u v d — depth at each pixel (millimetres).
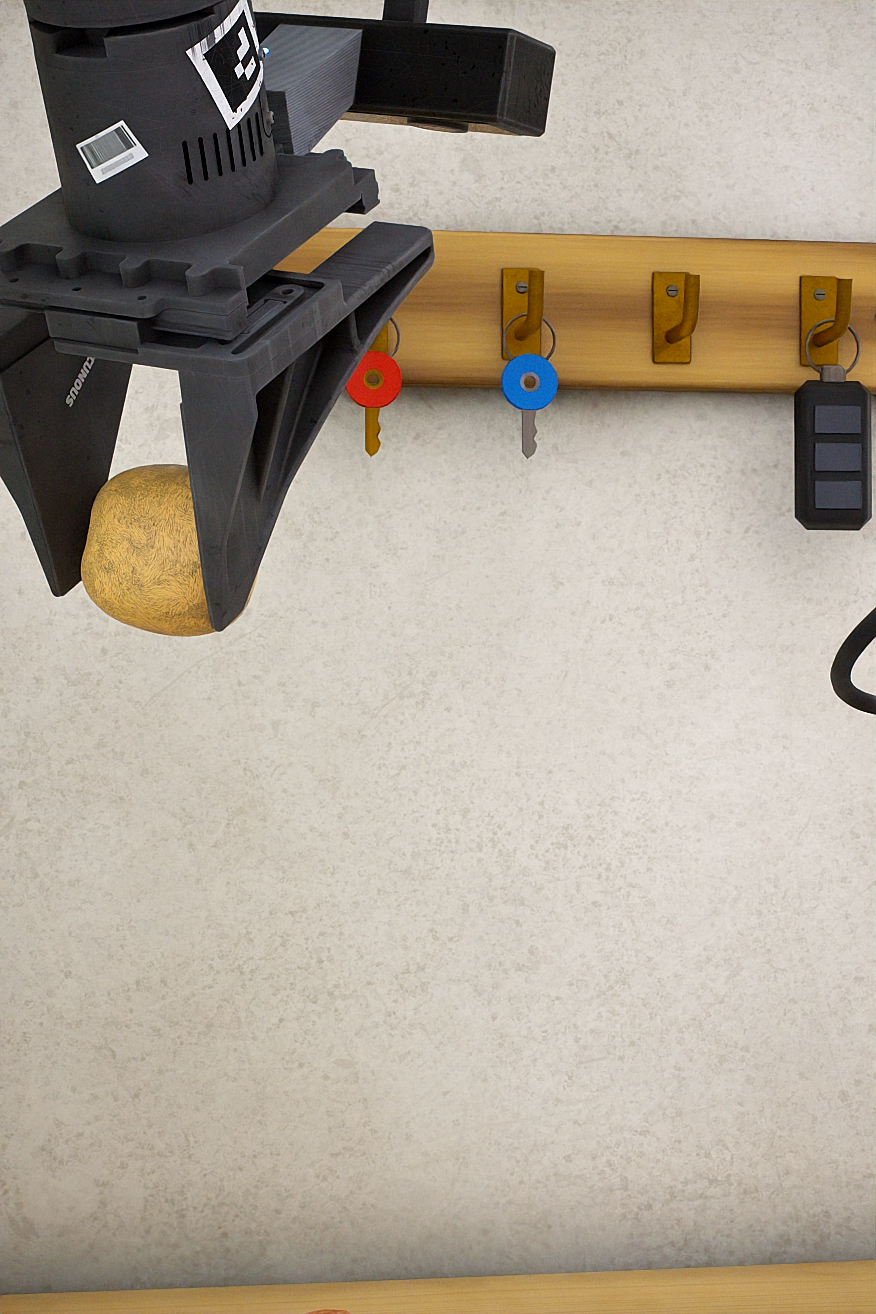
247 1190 1005
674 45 1037
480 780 1021
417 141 1019
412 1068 1016
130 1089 998
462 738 1020
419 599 1018
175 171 556
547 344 1009
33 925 992
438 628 1019
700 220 1038
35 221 586
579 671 1028
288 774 1009
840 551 1046
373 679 1014
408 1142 1015
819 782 1044
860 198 1049
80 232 576
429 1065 1017
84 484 622
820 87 1046
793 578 1043
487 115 615
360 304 586
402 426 1017
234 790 1005
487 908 1021
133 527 602
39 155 995
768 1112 1039
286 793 1009
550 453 1027
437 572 1019
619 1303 960
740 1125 1037
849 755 1046
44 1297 969
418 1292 978
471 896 1020
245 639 1006
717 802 1037
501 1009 1022
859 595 1047
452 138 1021
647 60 1035
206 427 558
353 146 1015
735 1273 1007
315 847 1010
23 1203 991
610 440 1031
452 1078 1018
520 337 999
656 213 1035
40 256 575
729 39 1040
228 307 545
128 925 998
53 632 994
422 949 1017
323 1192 1009
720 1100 1036
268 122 574
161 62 541
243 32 554
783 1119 1040
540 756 1025
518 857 1023
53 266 573
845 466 998
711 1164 1035
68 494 616
